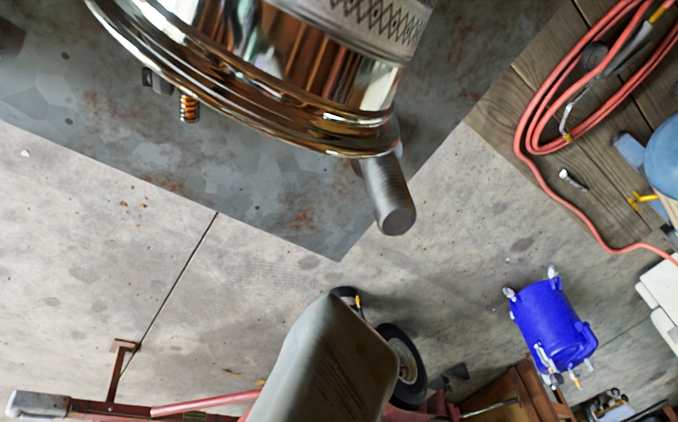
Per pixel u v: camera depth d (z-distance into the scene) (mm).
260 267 1637
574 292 2341
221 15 80
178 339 1839
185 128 196
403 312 2092
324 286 1808
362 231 270
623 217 1188
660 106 926
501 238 1850
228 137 204
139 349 1827
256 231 1502
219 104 81
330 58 88
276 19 81
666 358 3482
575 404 3812
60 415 1443
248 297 1746
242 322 1856
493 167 1542
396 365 58
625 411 3731
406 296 2000
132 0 84
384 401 54
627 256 2197
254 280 1681
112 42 165
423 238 1733
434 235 1735
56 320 1590
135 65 172
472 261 1921
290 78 87
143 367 1927
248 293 1729
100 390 1978
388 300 1990
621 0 729
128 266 1483
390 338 2030
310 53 86
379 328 2017
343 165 231
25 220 1266
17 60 162
